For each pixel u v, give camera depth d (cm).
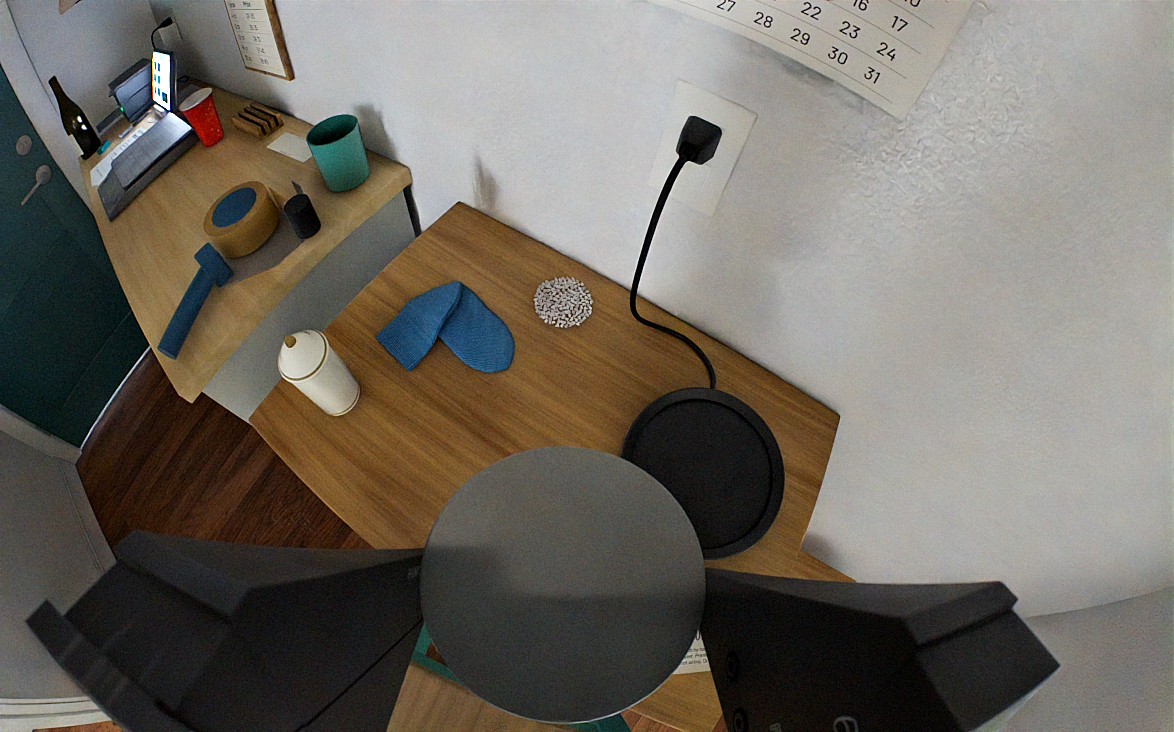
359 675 5.7
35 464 63.5
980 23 13.2
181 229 48.1
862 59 19.8
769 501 39.8
